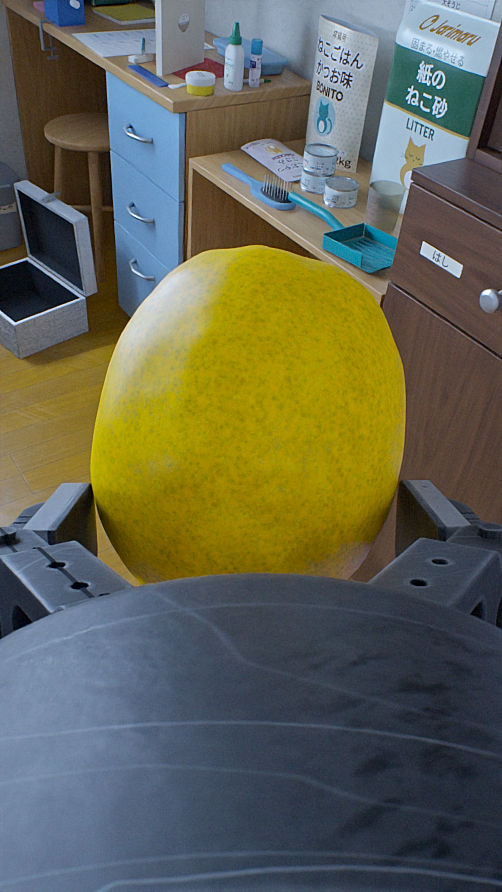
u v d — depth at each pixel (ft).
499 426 3.232
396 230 4.420
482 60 3.755
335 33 4.676
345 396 0.484
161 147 5.346
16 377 6.394
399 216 4.571
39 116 7.848
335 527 0.496
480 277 3.044
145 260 6.241
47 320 6.576
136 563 0.533
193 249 5.467
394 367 0.527
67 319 6.734
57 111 7.921
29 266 7.213
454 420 3.459
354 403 0.486
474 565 0.346
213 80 4.996
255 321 0.484
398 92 4.263
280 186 4.786
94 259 8.026
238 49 4.973
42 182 8.309
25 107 7.711
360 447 0.490
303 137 5.671
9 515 5.220
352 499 0.497
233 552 0.486
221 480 0.472
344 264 4.055
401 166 4.438
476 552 0.363
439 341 3.369
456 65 3.868
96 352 6.749
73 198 8.636
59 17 6.070
